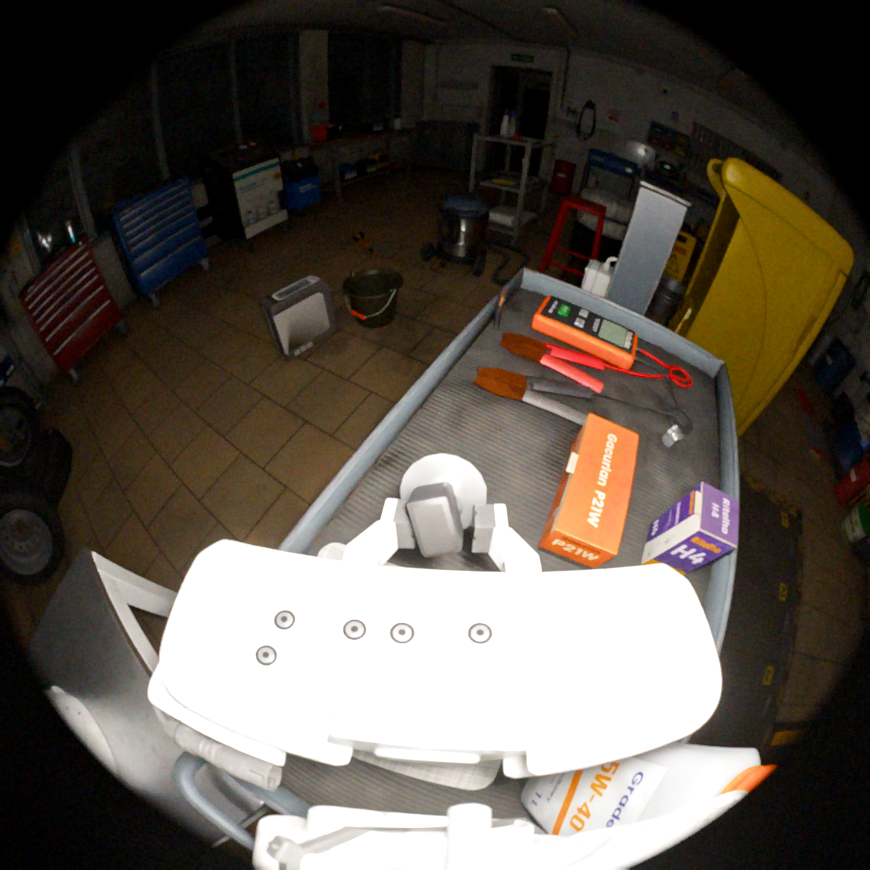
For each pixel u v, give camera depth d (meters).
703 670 0.065
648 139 2.863
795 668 0.639
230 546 0.116
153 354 1.682
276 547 1.076
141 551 0.977
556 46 2.267
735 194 0.695
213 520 1.107
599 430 0.328
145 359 1.655
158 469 1.210
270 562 0.112
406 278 2.133
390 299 1.618
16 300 0.883
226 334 1.771
